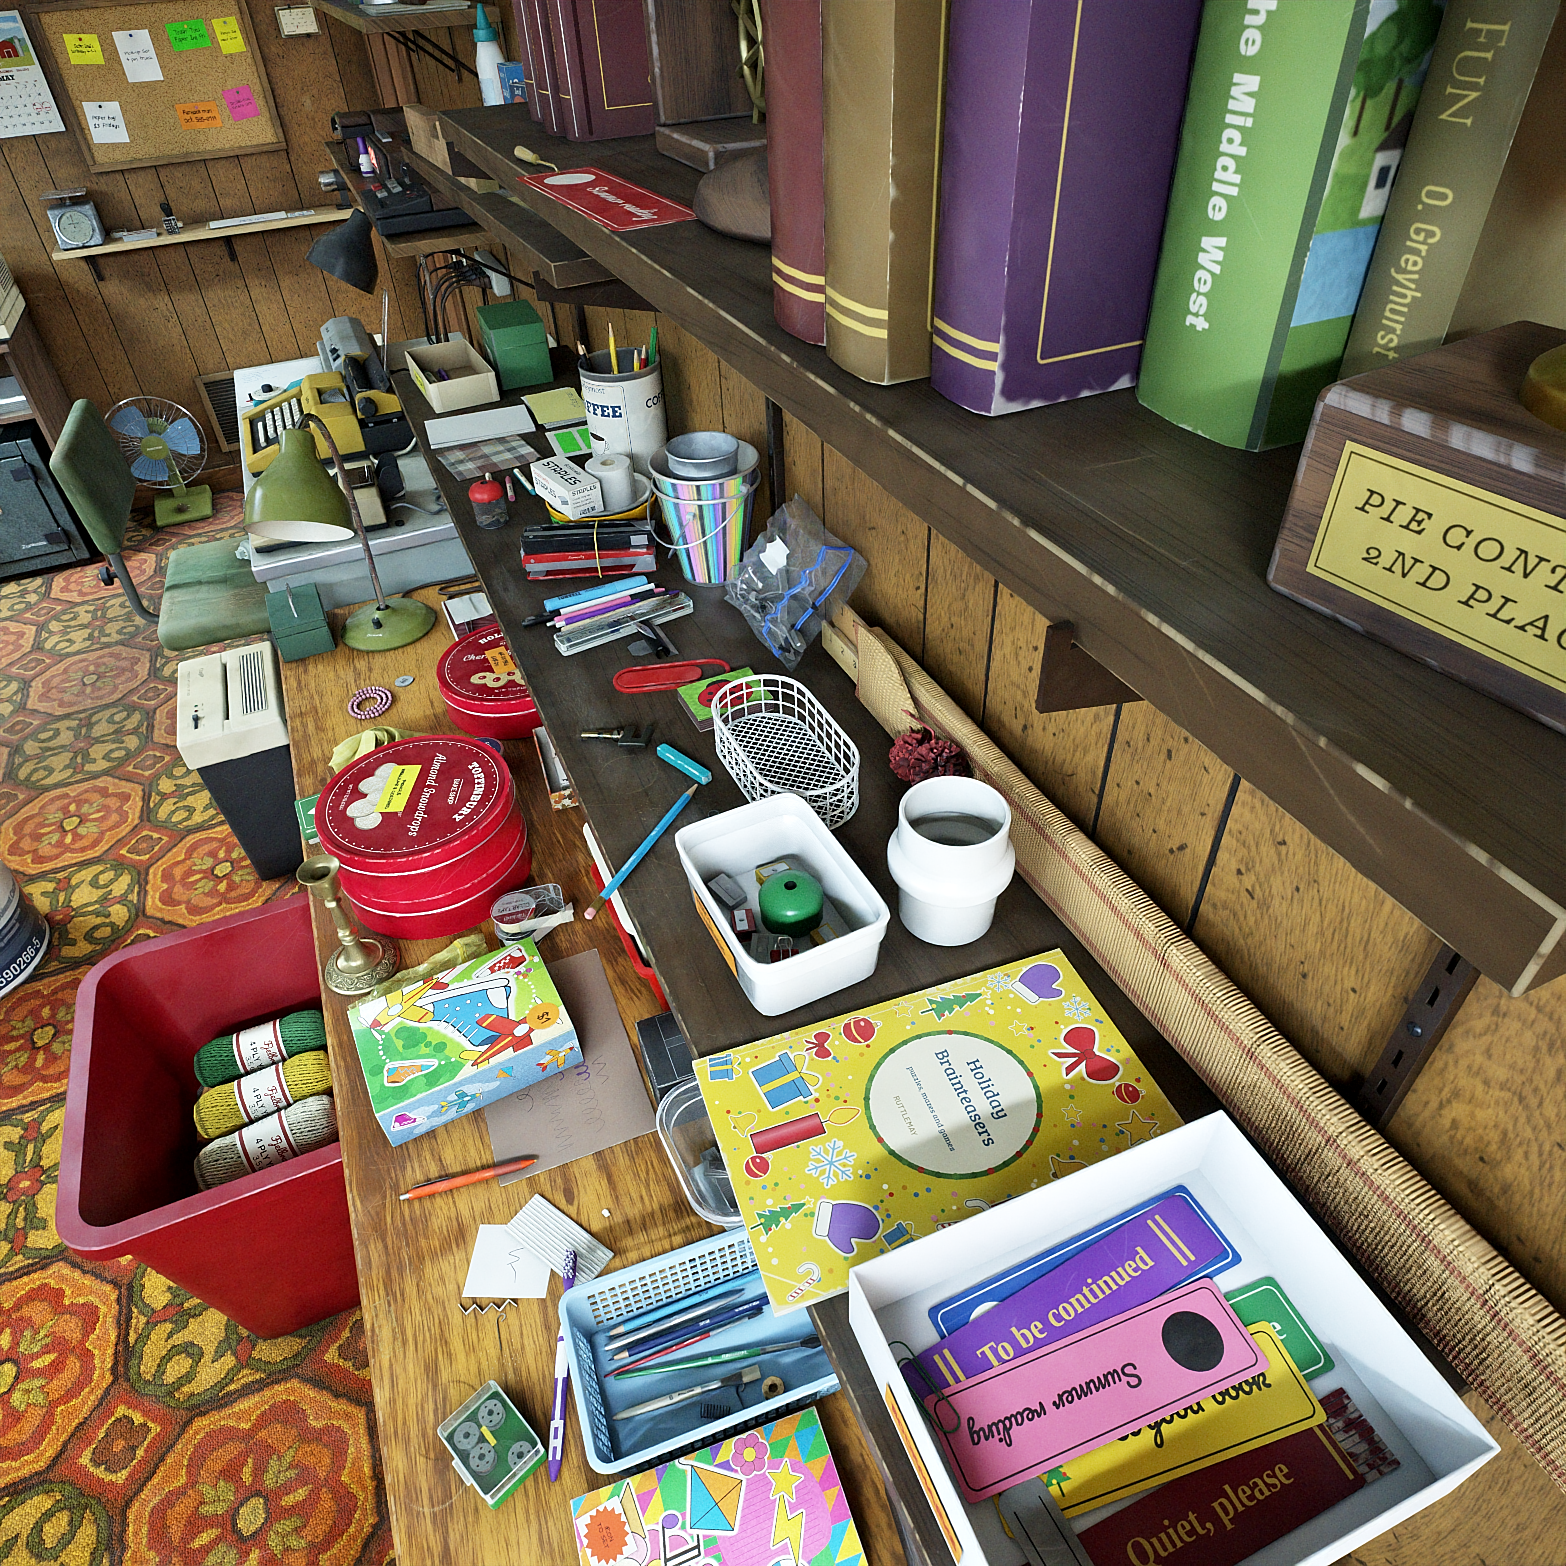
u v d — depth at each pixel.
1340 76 0.228
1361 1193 0.541
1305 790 0.195
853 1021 0.692
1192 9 0.258
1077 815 0.774
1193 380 0.288
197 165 3.373
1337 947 0.569
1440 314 0.244
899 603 0.947
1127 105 0.266
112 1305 1.616
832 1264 0.570
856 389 0.330
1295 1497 0.478
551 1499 0.838
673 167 0.627
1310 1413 0.504
